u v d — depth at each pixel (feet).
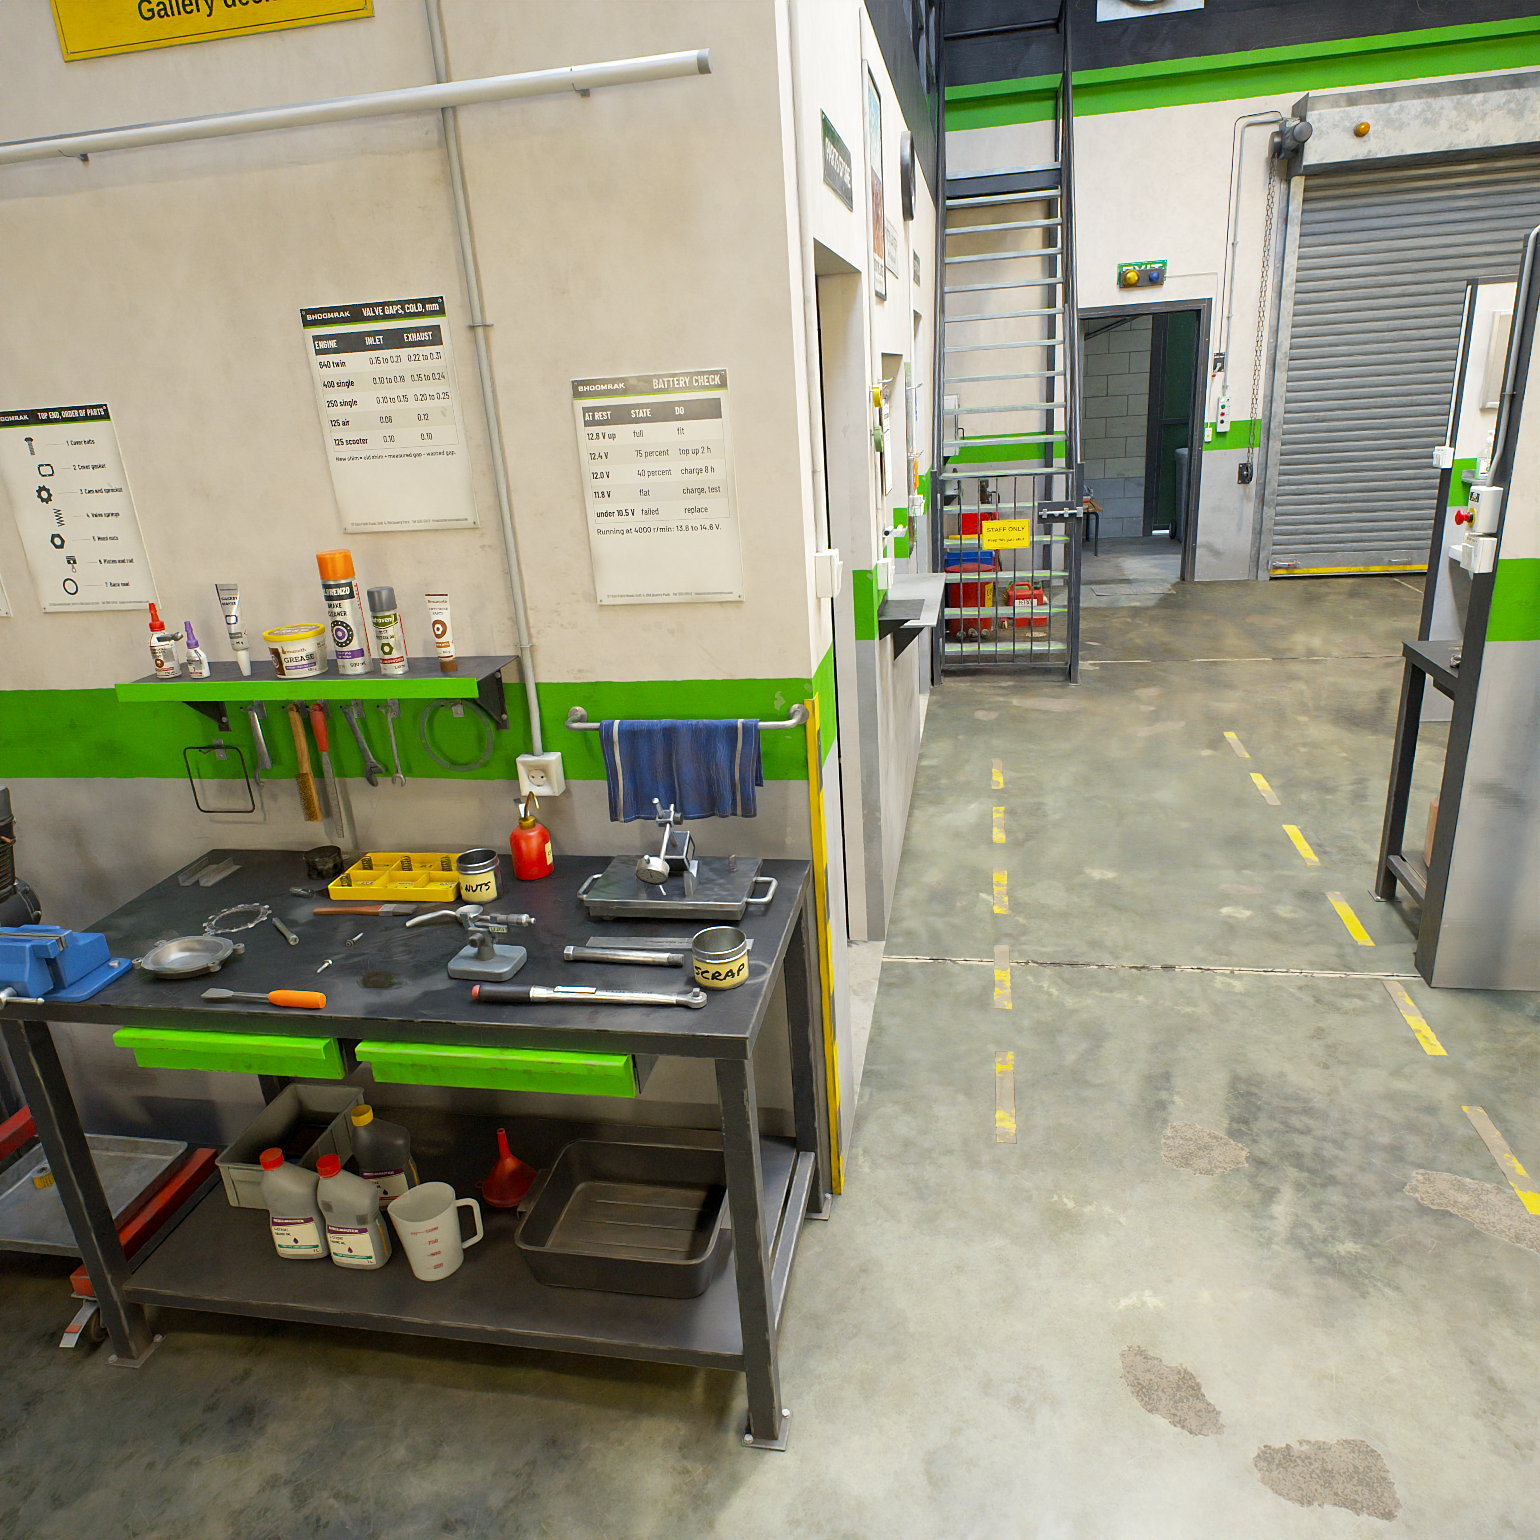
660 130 6.012
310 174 6.442
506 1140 7.607
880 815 11.428
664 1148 7.536
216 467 7.200
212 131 6.276
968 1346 6.935
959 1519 5.900
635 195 6.150
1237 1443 6.202
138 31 6.335
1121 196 26.489
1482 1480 5.909
